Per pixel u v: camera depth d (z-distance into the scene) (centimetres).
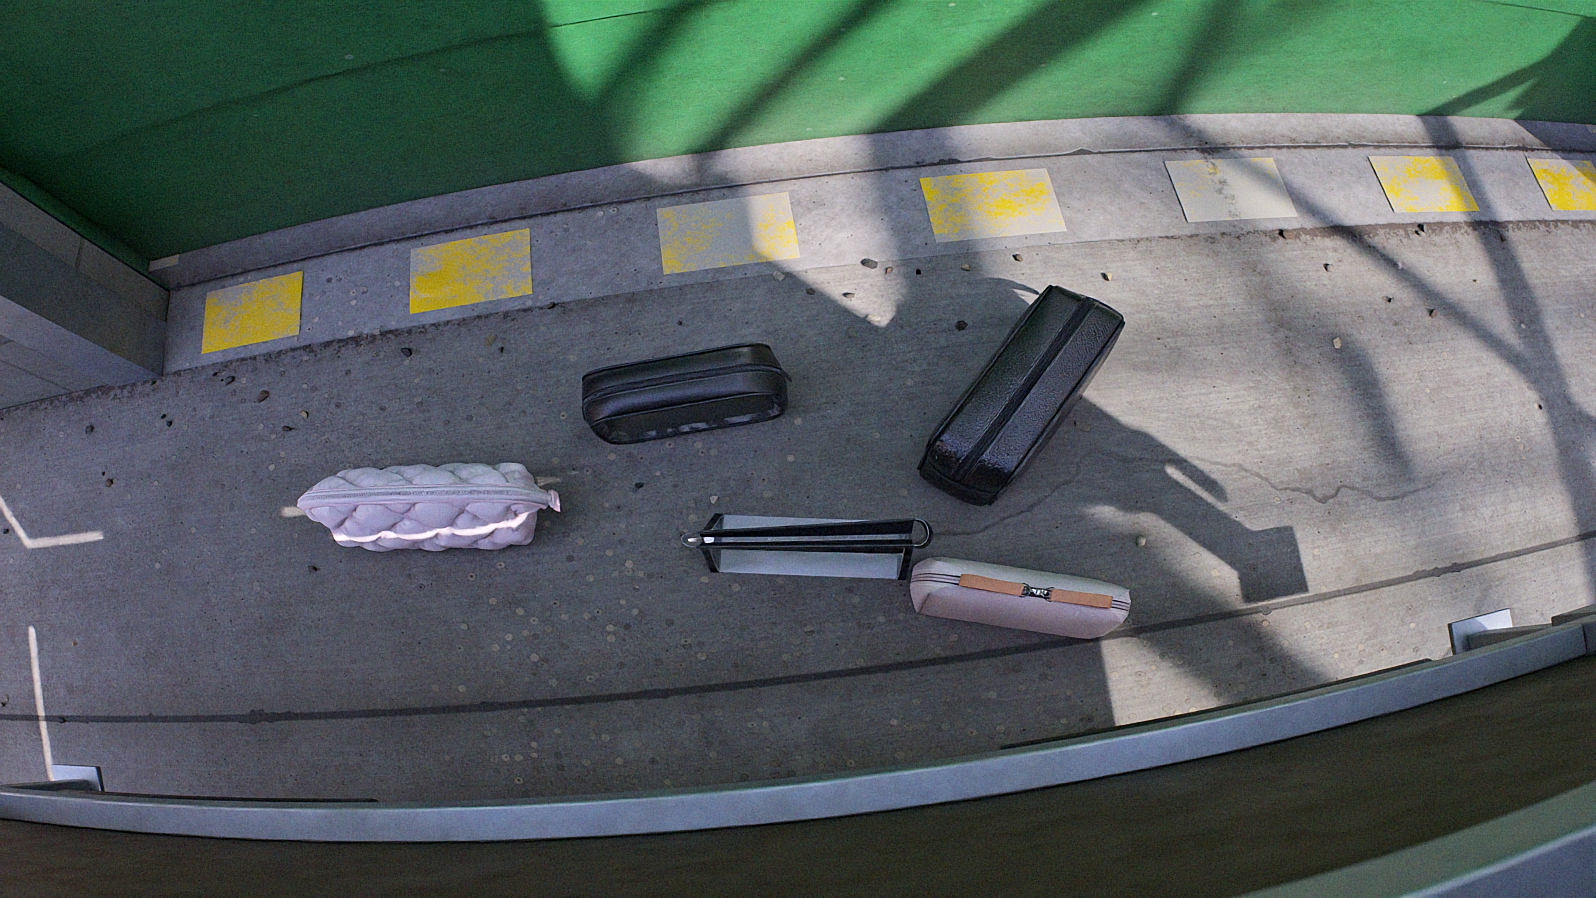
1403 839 27.5
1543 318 120.1
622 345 118.5
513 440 115.4
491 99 104.1
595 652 108.8
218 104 89.9
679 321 118.9
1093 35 106.2
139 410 116.8
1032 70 113.6
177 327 120.3
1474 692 54.9
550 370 117.8
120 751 104.0
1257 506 113.0
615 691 107.7
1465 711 49.0
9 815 52.3
